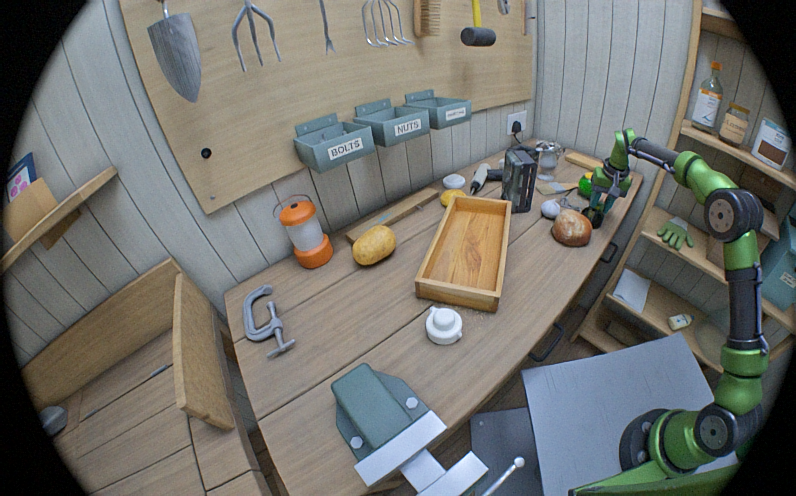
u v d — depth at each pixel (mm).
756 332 138
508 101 862
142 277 395
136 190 342
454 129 786
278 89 428
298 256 563
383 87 562
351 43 459
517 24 689
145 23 208
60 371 272
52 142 184
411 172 768
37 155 167
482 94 766
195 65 278
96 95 215
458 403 328
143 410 314
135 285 387
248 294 516
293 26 373
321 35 414
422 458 237
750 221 154
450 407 325
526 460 794
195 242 470
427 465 230
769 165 254
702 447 159
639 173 767
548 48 795
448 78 656
